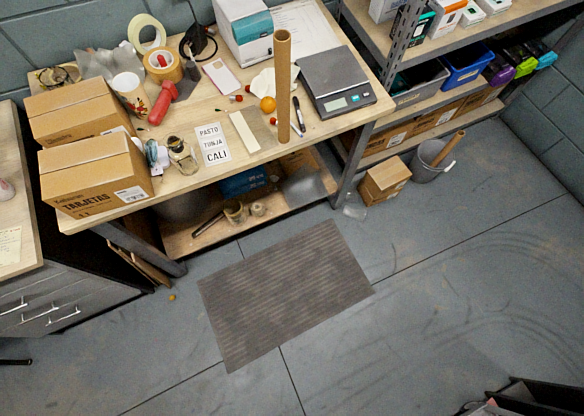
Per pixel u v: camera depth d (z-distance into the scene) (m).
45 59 0.994
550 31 1.618
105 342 1.475
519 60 1.528
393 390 1.412
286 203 1.532
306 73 0.972
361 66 1.041
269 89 0.963
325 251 1.658
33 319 1.082
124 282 1.280
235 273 1.605
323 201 1.783
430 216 1.755
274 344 1.474
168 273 1.604
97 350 1.462
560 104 1.699
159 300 1.551
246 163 0.885
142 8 0.983
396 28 1.093
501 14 1.190
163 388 1.403
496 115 1.994
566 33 1.564
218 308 1.535
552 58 1.545
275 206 1.524
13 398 1.388
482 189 1.828
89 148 0.753
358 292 1.575
